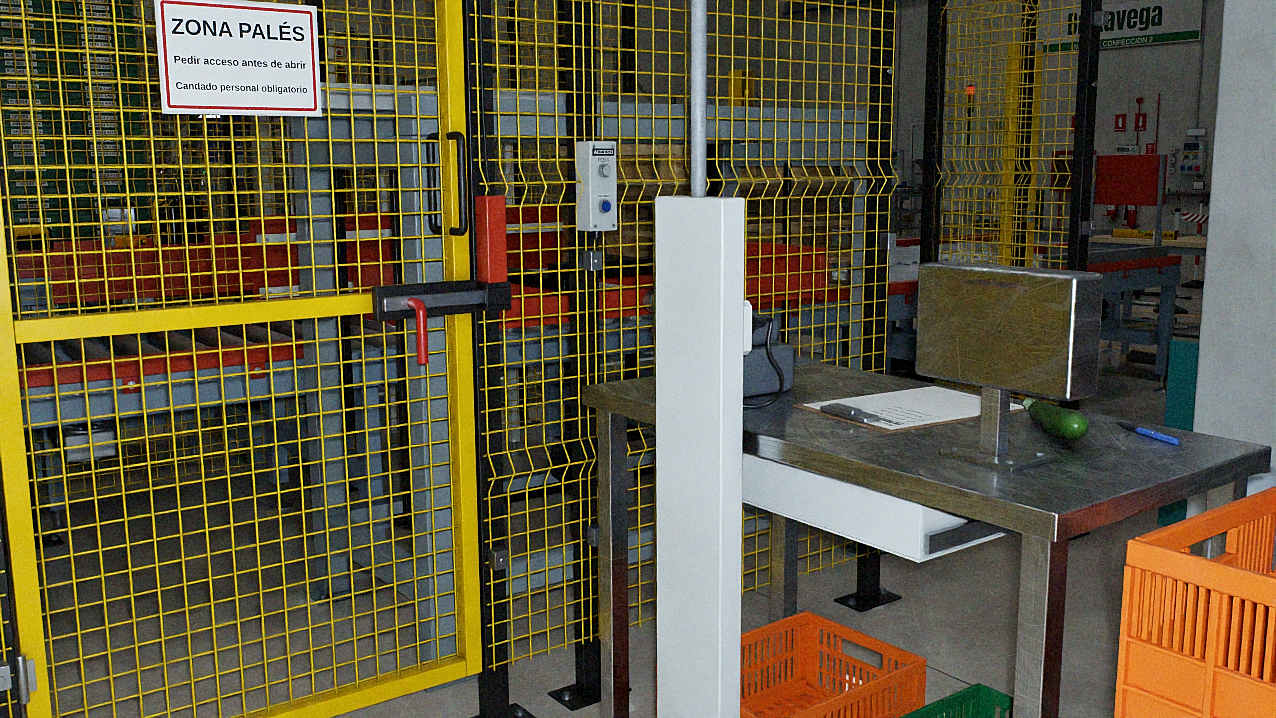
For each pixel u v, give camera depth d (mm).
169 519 4256
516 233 4917
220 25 2101
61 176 4719
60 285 3992
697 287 1687
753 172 5502
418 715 2725
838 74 24054
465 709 2753
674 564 1803
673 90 24671
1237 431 3169
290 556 3844
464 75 2414
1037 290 1441
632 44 5179
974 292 1519
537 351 3927
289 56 2184
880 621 3267
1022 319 1463
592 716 2715
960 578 3601
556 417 5083
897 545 1629
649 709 2748
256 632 3216
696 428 1723
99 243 4467
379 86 3269
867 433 1698
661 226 1742
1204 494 3264
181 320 2117
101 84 4766
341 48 11848
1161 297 6428
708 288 1667
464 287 2432
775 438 1674
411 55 20993
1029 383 1465
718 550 1710
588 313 2662
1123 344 7482
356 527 3317
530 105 2836
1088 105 3746
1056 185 20124
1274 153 3015
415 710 2750
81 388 3074
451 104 2387
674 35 24500
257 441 4949
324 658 3044
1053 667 1374
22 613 2018
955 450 1562
